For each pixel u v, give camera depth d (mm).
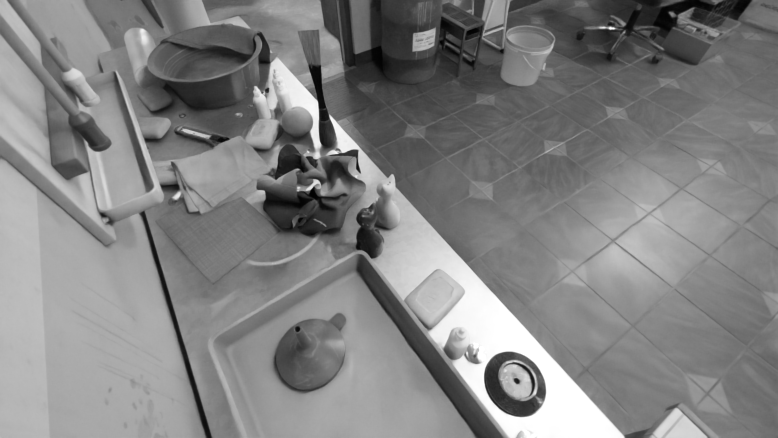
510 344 541
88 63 973
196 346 547
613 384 1291
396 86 2492
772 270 1563
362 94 2433
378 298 587
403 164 2011
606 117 2241
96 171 539
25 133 393
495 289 1529
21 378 247
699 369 1318
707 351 1357
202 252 650
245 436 439
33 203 371
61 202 417
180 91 877
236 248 654
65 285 352
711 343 1375
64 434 259
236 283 612
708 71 2544
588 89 2432
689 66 2589
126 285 489
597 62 2643
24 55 380
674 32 2632
